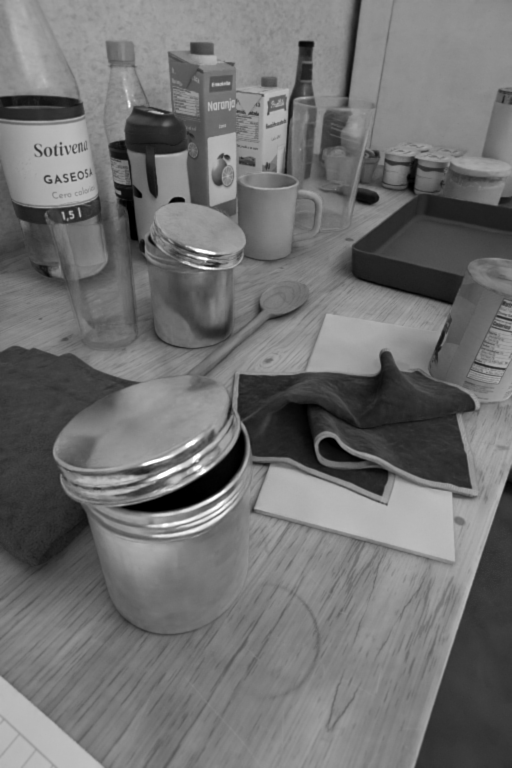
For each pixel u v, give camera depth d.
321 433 0.340
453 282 0.555
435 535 0.309
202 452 0.205
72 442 0.221
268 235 0.637
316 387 0.390
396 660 0.252
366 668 0.248
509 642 1.149
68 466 0.203
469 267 0.401
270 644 0.256
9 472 0.322
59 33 0.617
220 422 0.213
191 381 0.254
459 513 0.328
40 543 0.278
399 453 0.361
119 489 0.197
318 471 0.345
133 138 0.550
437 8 1.072
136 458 0.197
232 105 0.709
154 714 0.230
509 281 0.385
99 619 0.264
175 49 0.772
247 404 0.409
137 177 0.578
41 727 0.224
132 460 0.196
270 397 0.416
